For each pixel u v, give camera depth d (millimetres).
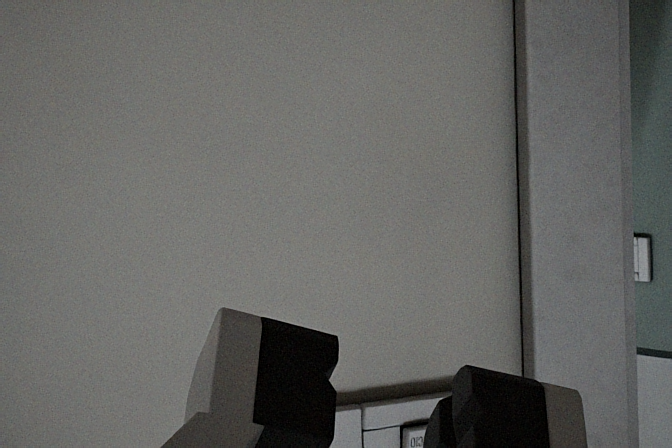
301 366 160
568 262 805
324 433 154
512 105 800
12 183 642
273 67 715
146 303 678
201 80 693
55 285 653
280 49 717
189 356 691
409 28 760
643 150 2282
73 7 657
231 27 702
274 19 715
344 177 739
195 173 692
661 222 2254
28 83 645
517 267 803
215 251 698
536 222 792
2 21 638
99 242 665
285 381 157
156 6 679
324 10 731
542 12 792
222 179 700
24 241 645
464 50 781
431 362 771
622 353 828
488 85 790
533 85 790
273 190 716
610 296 823
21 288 644
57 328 654
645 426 2305
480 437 160
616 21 823
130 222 673
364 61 745
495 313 795
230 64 701
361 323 746
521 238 799
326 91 732
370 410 738
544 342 796
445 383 776
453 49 777
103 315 666
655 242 2267
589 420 815
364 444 738
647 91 2269
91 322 663
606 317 821
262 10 711
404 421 750
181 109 687
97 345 665
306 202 726
